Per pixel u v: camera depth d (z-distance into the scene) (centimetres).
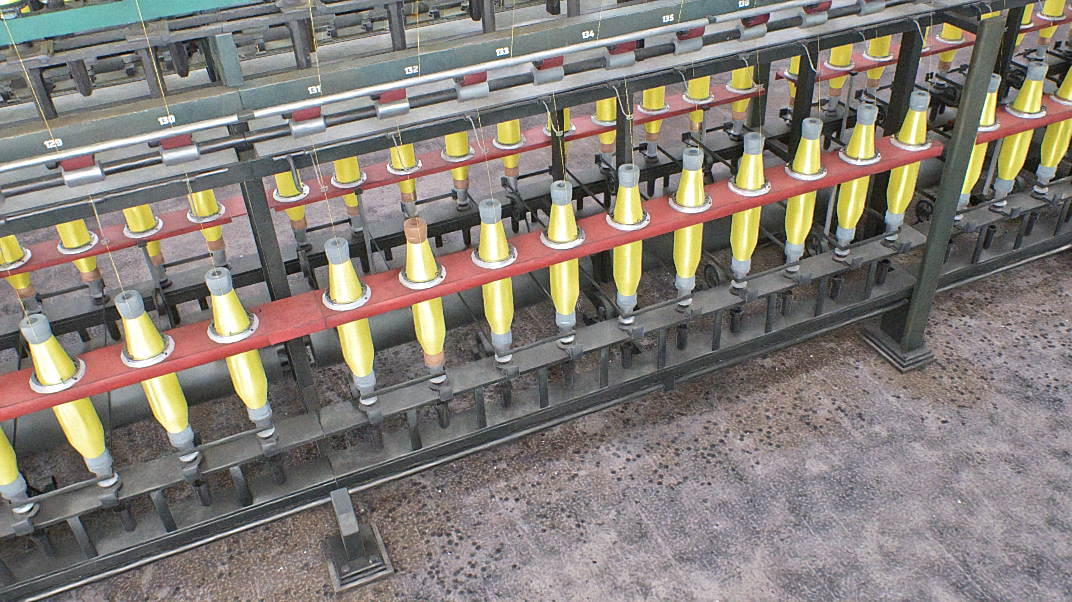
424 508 239.0
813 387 270.0
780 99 439.7
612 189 292.4
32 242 362.7
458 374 217.1
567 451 253.4
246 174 176.8
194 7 138.5
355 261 339.2
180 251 351.3
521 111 194.2
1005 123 241.8
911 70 243.6
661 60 207.9
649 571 219.2
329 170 401.3
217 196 386.7
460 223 279.7
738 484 240.4
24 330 164.0
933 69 461.1
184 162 165.7
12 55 131.9
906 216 346.2
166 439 265.2
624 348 231.7
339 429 203.6
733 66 210.6
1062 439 247.6
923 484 237.1
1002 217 262.6
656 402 268.0
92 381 171.5
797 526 228.0
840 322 261.3
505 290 203.0
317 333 231.5
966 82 223.9
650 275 322.2
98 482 189.8
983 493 233.6
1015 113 245.6
